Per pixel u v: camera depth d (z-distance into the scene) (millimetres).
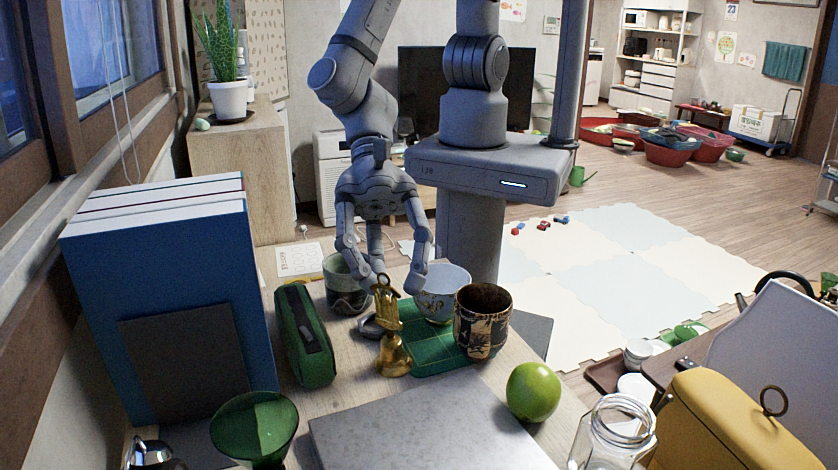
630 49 6381
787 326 634
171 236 406
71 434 373
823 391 569
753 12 4747
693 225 2791
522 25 2961
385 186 578
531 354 618
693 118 5848
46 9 463
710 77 5548
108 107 737
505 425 478
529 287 2093
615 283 2123
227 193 469
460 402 510
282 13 2186
